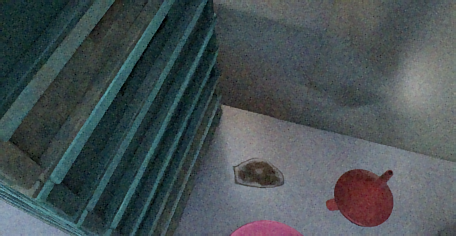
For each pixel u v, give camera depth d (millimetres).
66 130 277
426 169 698
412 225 638
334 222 660
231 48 986
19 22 214
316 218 669
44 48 224
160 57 417
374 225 643
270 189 711
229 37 951
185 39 457
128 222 456
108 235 386
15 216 727
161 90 459
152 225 530
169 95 476
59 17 241
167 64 421
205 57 613
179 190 632
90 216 344
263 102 1320
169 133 529
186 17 454
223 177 735
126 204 412
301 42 872
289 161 742
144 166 434
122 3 365
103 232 377
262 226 593
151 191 483
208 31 545
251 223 587
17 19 212
